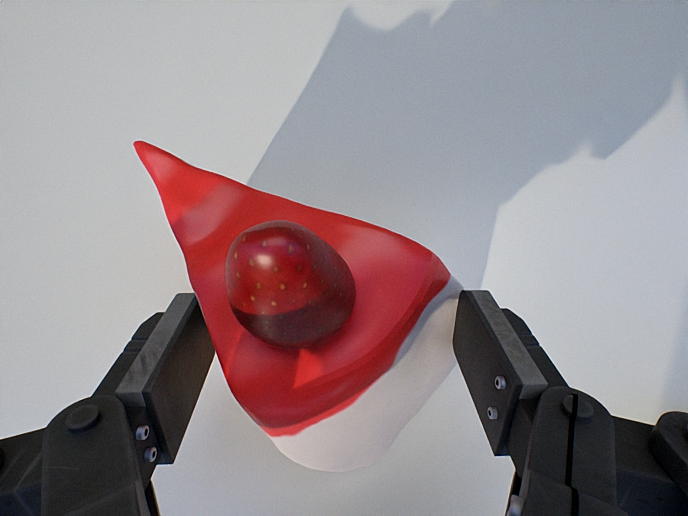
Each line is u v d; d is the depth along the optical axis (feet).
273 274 0.195
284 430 0.301
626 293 0.528
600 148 0.585
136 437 0.239
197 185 0.327
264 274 0.195
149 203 0.541
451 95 0.601
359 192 0.555
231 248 0.203
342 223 0.309
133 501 0.168
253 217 0.316
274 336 0.239
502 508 0.456
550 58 0.625
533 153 0.579
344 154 0.570
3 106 0.574
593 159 0.580
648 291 0.530
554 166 0.575
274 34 0.621
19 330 0.492
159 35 0.615
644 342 0.511
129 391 0.246
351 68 0.609
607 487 0.193
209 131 0.573
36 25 0.613
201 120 0.578
